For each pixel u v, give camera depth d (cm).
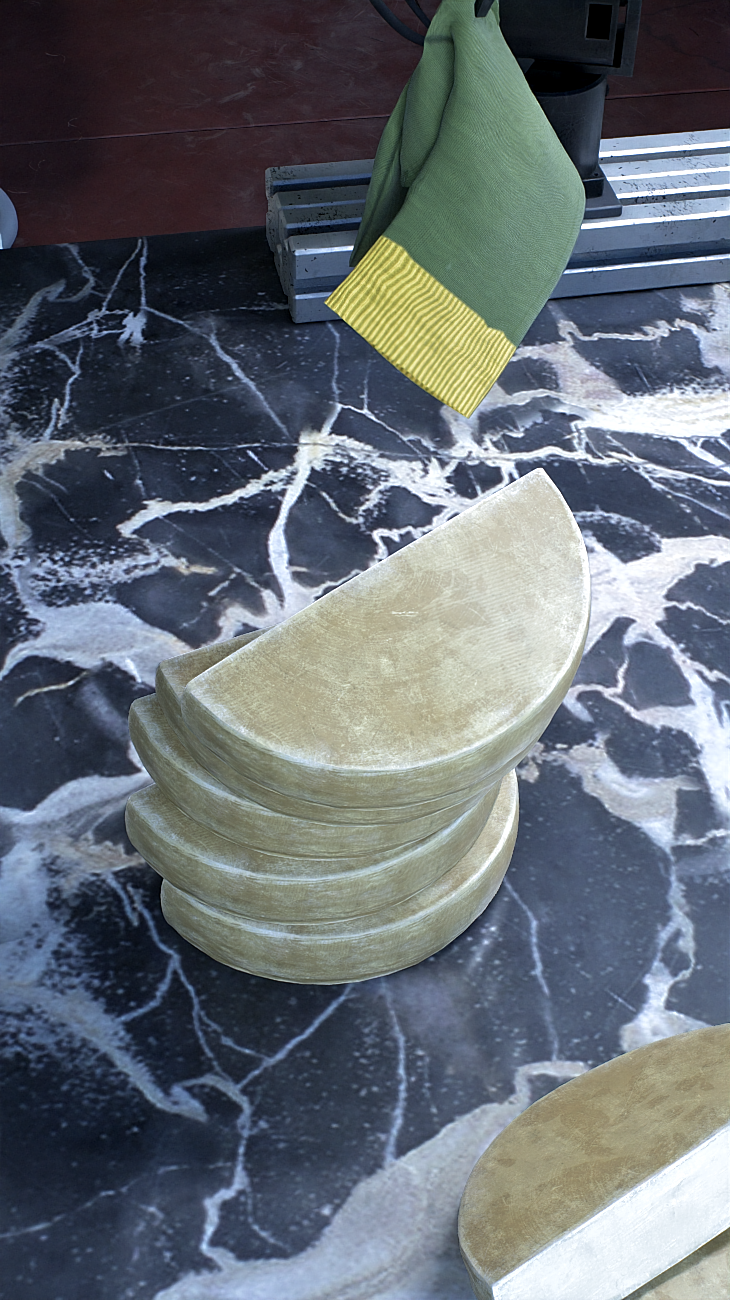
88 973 67.8
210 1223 61.0
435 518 85.7
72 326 95.7
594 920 69.8
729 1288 56.7
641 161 100.1
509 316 61.4
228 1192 61.8
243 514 85.7
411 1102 64.3
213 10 319.4
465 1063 65.4
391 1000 67.2
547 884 71.0
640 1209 56.0
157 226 272.0
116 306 97.0
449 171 57.5
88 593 81.8
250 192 278.9
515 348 62.4
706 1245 57.8
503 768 62.8
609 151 100.7
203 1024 66.3
